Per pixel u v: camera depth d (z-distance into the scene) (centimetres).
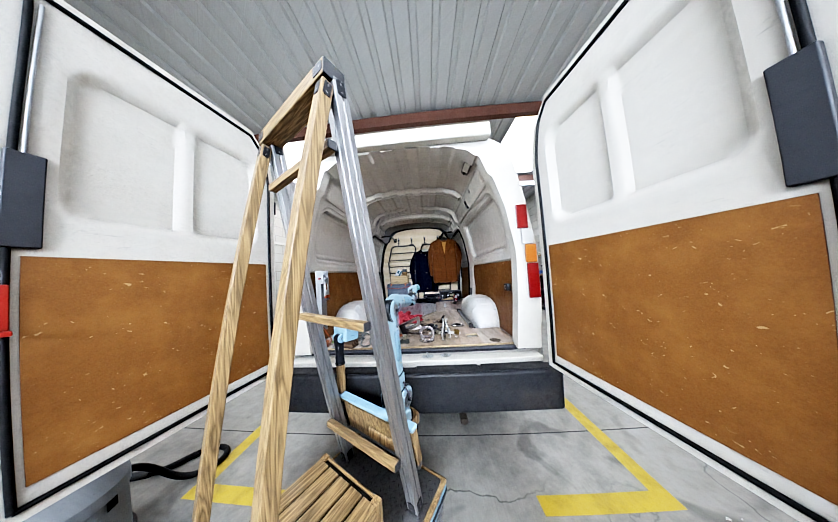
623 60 55.5
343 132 51.3
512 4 140.8
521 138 301.2
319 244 156.9
